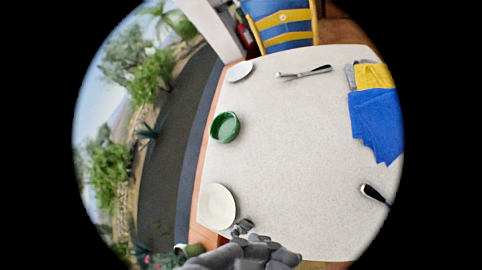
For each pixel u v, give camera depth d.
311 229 0.157
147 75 2.135
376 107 0.125
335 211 0.146
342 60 0.217
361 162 0.146
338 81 0.215
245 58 0.895
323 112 0.222
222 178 0.304
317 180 0.189
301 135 0.236
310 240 0.148
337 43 0.901
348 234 0.111
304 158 0.218
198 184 0.652
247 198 0.251
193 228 0.559
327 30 1.043
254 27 0.411
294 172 0.219
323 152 0.199
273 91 0.315
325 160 0.192
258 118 0.311
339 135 0.188
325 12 0.983
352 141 0.168
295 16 0.304
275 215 0.206
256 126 0.305
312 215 0.168
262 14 0.459
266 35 0.658
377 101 0.117
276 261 0.070
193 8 0.437
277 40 0.461
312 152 0.212
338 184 0.162
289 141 0.247
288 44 0.645
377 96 0.118
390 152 0.102
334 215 0.144
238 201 0.259
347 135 0.178
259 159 0.270
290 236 0.172
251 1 0.388
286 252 0.074
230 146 0.327
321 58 0.260
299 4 0.322
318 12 1.035
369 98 0.138
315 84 0.251
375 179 0.116
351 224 0.116
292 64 0.312
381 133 0.119
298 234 0.166
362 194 0.125
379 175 0.112
